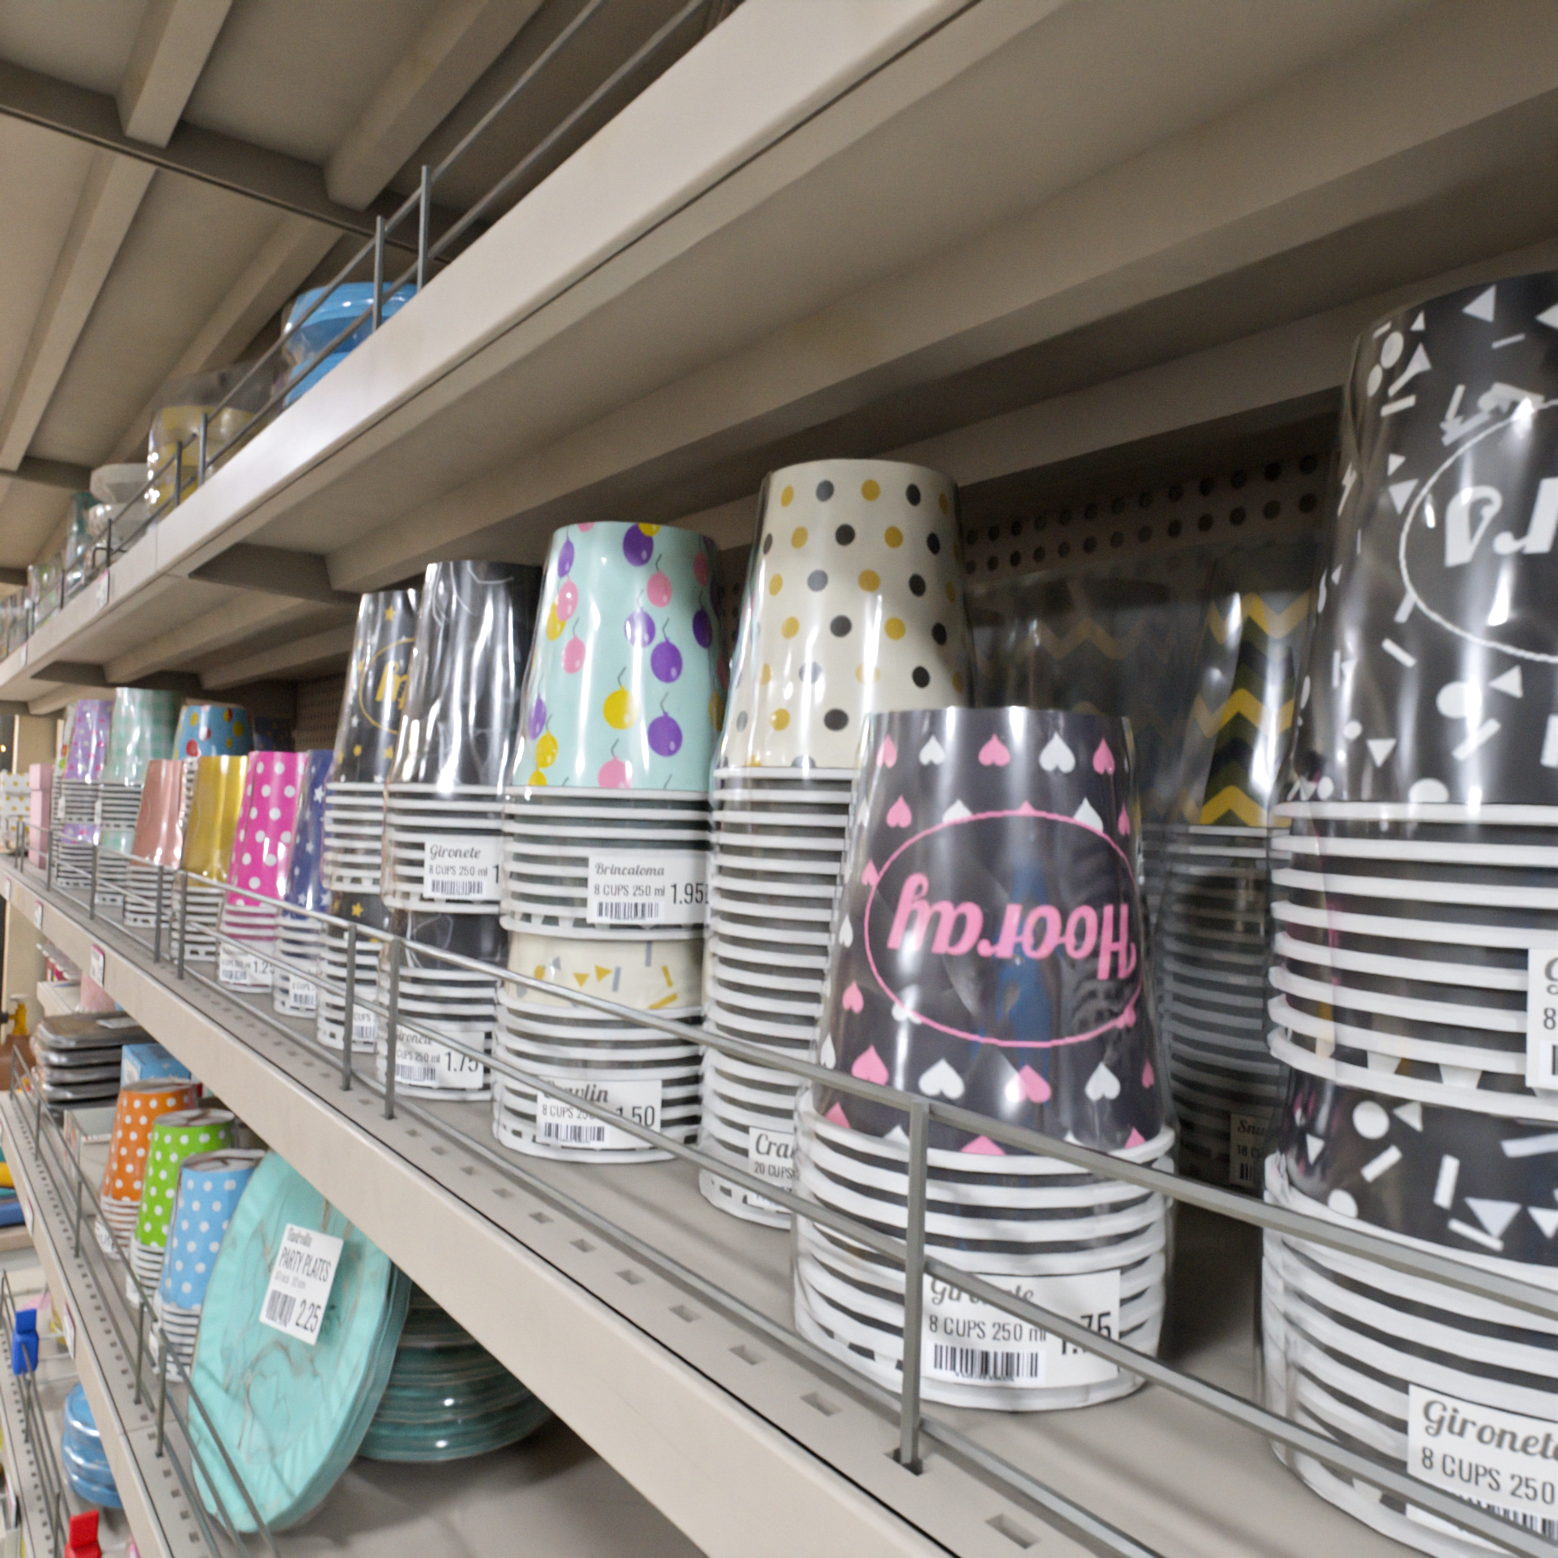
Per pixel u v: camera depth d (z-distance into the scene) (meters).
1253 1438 0.229
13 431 1.380
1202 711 0.397
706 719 0.409
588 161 0.301
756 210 0.323
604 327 0.407
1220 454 0.525
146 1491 0.692
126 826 1.165
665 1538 0.664
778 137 0.243
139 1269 0.934
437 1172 0.374
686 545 0.411
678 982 0.399
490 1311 0.321
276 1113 0.493
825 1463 0.227
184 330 1.116
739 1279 0.298
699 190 0.264
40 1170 1.256
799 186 0.310
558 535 0.417
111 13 0.660
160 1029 0.692
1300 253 0.337
